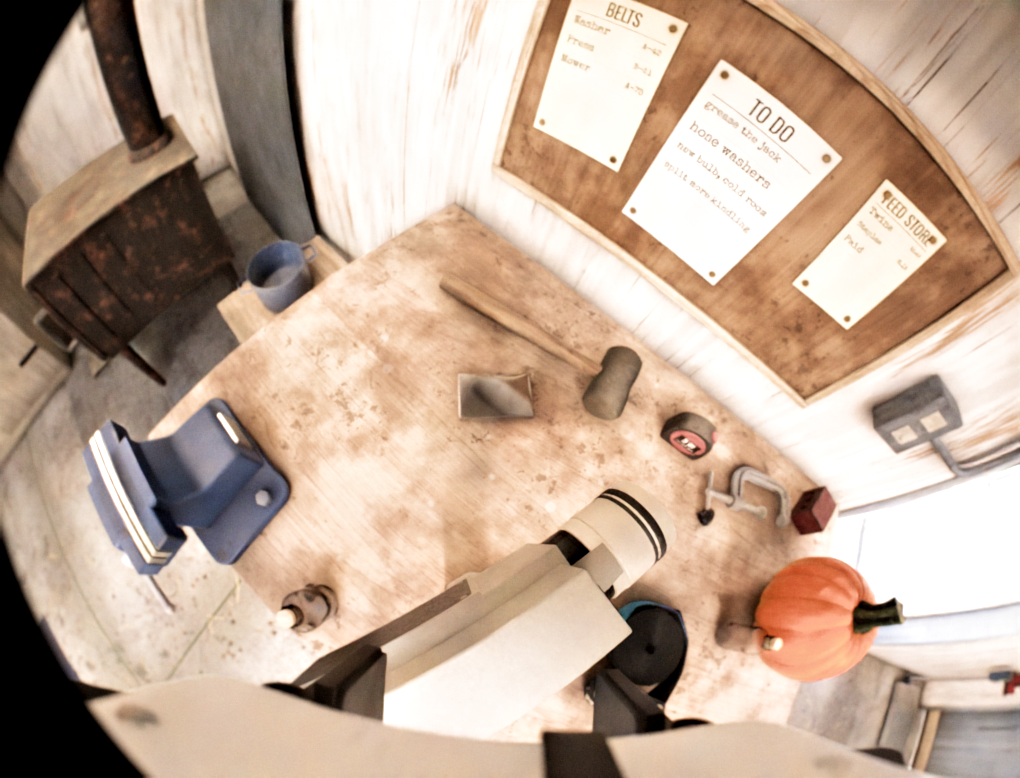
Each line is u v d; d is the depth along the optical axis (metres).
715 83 0.278
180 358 0.831
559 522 0.384
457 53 0.381
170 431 0.230
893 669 1.236
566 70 0.337
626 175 0.404
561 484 0.410
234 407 0.286
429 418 0.388
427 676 0.091
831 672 0.251
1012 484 0.910
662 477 0.465
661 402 0.531
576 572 0.135
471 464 0.381
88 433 0.471
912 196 0.240
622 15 0.265
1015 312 0.220
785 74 0.239
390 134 0.554
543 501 0.391
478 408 0.405
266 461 0.271
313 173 0.806
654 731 0.051
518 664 0.105
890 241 0.280
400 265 0.476
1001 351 0.253
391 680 0.093
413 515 0.327
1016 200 0.166
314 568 0.253
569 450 0.436
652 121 0.341
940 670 1.025
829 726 0.954
